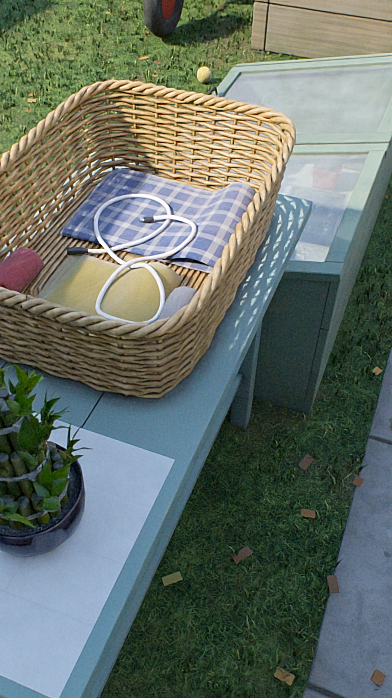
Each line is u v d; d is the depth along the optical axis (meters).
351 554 1.421
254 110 1.133
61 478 0.649
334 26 2.981
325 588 1.368
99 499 0.799
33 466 0.651
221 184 1.239
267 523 1.467
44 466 0.647
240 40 3.253
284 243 1.149
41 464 0.675
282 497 1.513
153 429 0.871
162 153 1.246
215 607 1.338
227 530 1.454
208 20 3.394
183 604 1.341
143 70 2.971
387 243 2.166
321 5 2.942
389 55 2.106
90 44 3.198
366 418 1.672
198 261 1.089
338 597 1.356
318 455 1.593
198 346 0.904
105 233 1.131
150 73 2.998
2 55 3.099
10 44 3.184
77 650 0.680
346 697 1.230
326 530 1.458
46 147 1.109
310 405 1.650
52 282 1.047
